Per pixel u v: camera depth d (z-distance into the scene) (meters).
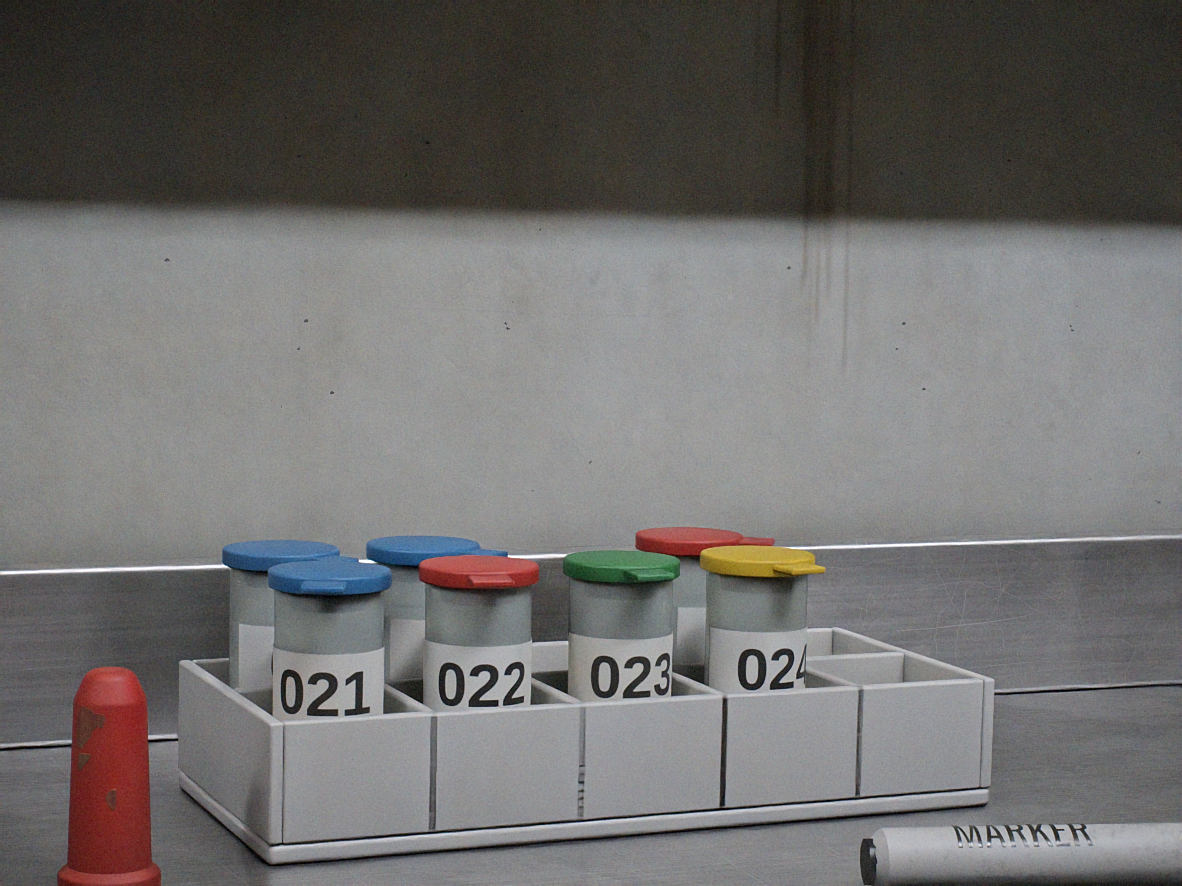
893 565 0.958
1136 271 1.003
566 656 0.842
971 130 0.971
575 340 0.922
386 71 0.887
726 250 0.940
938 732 0.788
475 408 0.910
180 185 0.865
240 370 0.878
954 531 0.985
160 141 0.861
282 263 0.880
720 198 0.937
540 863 0.718
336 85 0.881
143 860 0.679
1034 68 0.978
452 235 0.901
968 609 0.971
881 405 0.969
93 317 0.859
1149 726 0.928
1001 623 0.977
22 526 0.857
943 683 0.787
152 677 0.860
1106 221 0.996
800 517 0.961
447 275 0.902
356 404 0.895
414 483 0.905
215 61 0.865
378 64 0.886
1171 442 1.017
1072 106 0.986
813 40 0.944
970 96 0.970
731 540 0.819
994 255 0.980
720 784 0.760
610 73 0.917
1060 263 0.991
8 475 0.854
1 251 0.846
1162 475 1.017
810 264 0.952
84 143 0.852
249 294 0.877
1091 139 0.990
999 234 0.980
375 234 0.891
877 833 0.695
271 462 0.886
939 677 0.817
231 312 0.875
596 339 0.925
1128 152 0.997
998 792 0.818
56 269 0.853
